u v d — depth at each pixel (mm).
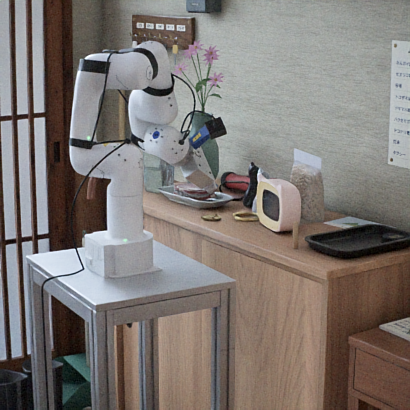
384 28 2251
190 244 2419
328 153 2474
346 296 2009
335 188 2469
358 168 2389
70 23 3274
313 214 2360
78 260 2247
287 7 2530
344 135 2415
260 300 2182
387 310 2092
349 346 2044
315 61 2468
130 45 3213
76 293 2025
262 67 2651
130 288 2045
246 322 2238
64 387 3432
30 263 2261
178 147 2298
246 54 2702
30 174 3331
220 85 2823
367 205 2379
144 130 2317
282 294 2113
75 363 3407
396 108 2252
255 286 2191
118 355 2779
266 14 2606
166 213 2440
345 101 2396
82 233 3467
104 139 3440
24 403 2688
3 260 3321
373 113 2320
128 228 2134
